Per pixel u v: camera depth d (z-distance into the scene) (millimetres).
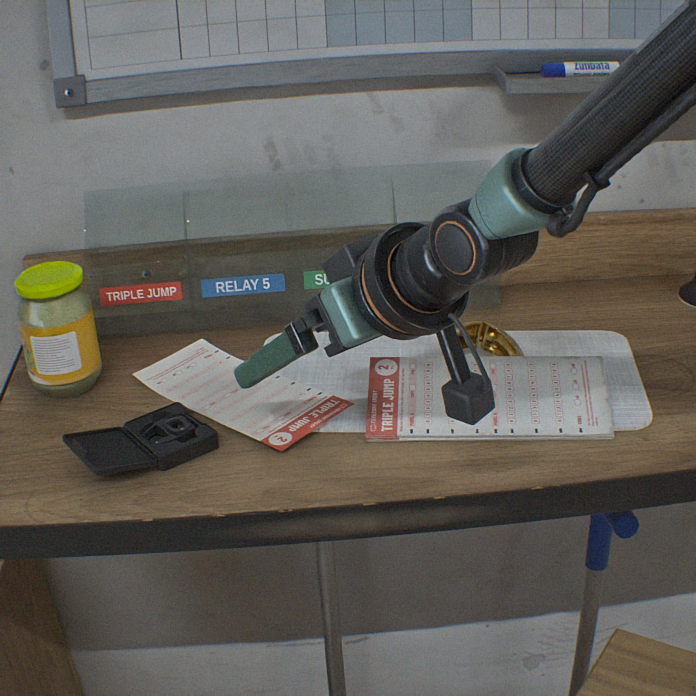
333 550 1107
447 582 1214
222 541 708
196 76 886
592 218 985
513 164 508
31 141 919
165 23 864
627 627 1283
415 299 592
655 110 432
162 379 871
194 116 924
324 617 1129
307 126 938
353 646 1253
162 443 762
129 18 858
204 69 884
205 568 1174
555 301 977
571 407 776
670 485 719
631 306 960
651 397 809
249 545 712
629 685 706
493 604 1238
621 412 784
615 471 721
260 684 1275
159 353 919
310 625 1230
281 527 706
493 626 1257
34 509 710
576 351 877
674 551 1226
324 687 1286
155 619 1208
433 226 554
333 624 1129
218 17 866
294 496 716
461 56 897
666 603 1270
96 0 847
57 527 693
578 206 489
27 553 702
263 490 723
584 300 976
